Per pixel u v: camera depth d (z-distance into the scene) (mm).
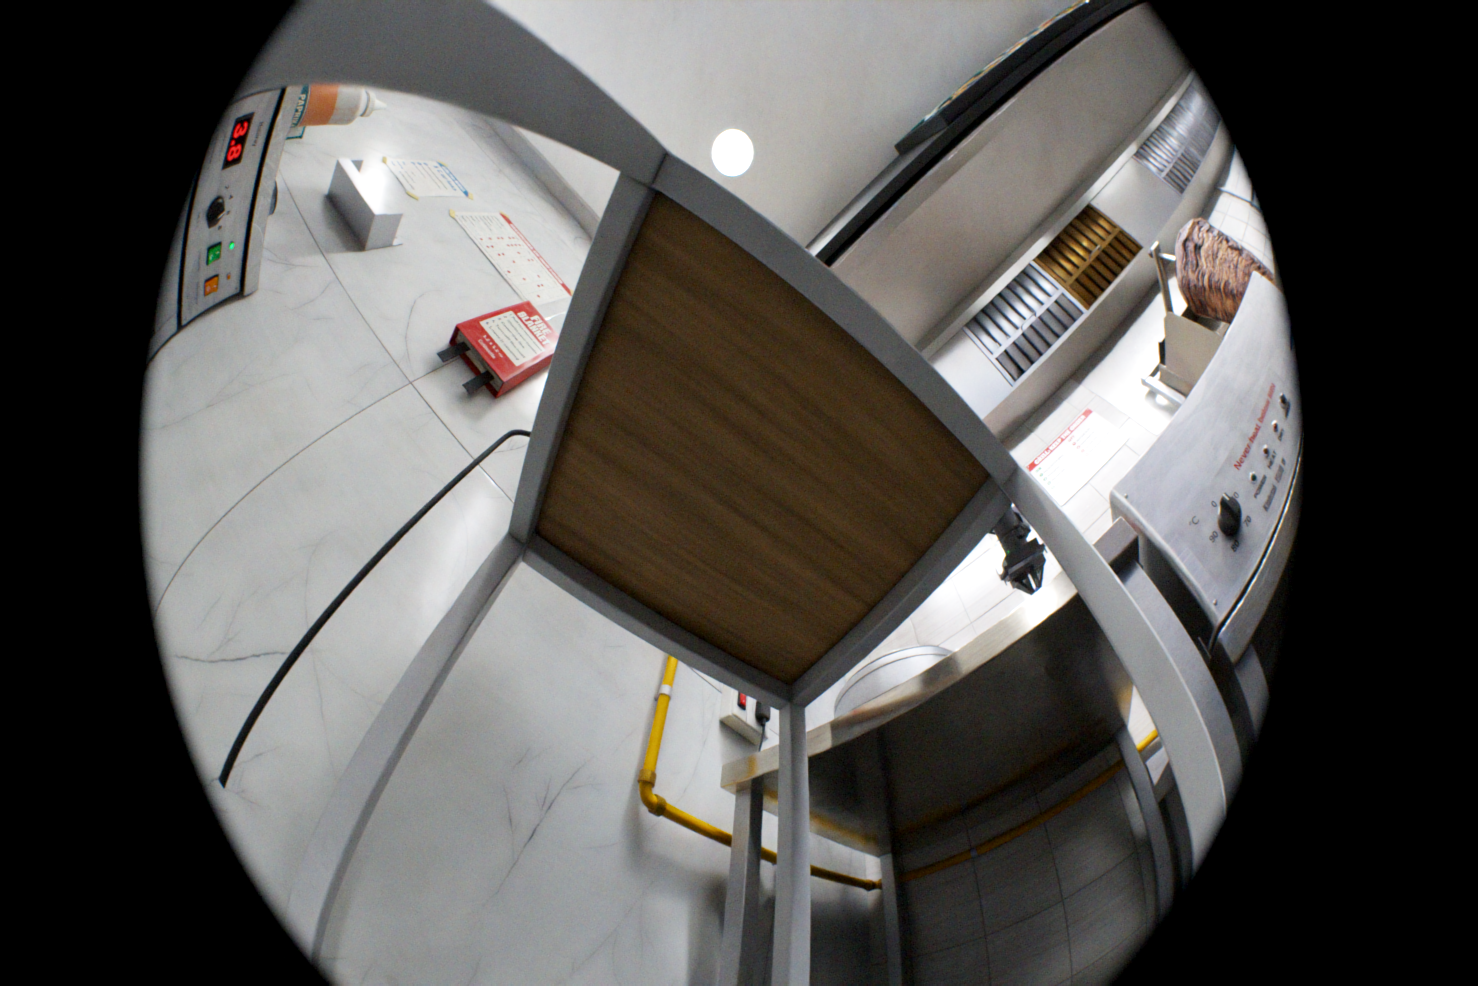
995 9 1040
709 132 1643
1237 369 189
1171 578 244
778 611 445
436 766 329
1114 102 873
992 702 411
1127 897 213
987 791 549
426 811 288
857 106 1492
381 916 164
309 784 186
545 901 322
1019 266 1337
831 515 380
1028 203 1300
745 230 255
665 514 403
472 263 874
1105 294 1026
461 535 529
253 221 224
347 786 152
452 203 916
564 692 535
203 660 114
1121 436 873
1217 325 504
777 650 475
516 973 230
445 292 741
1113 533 313
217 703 114
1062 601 334
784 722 467
